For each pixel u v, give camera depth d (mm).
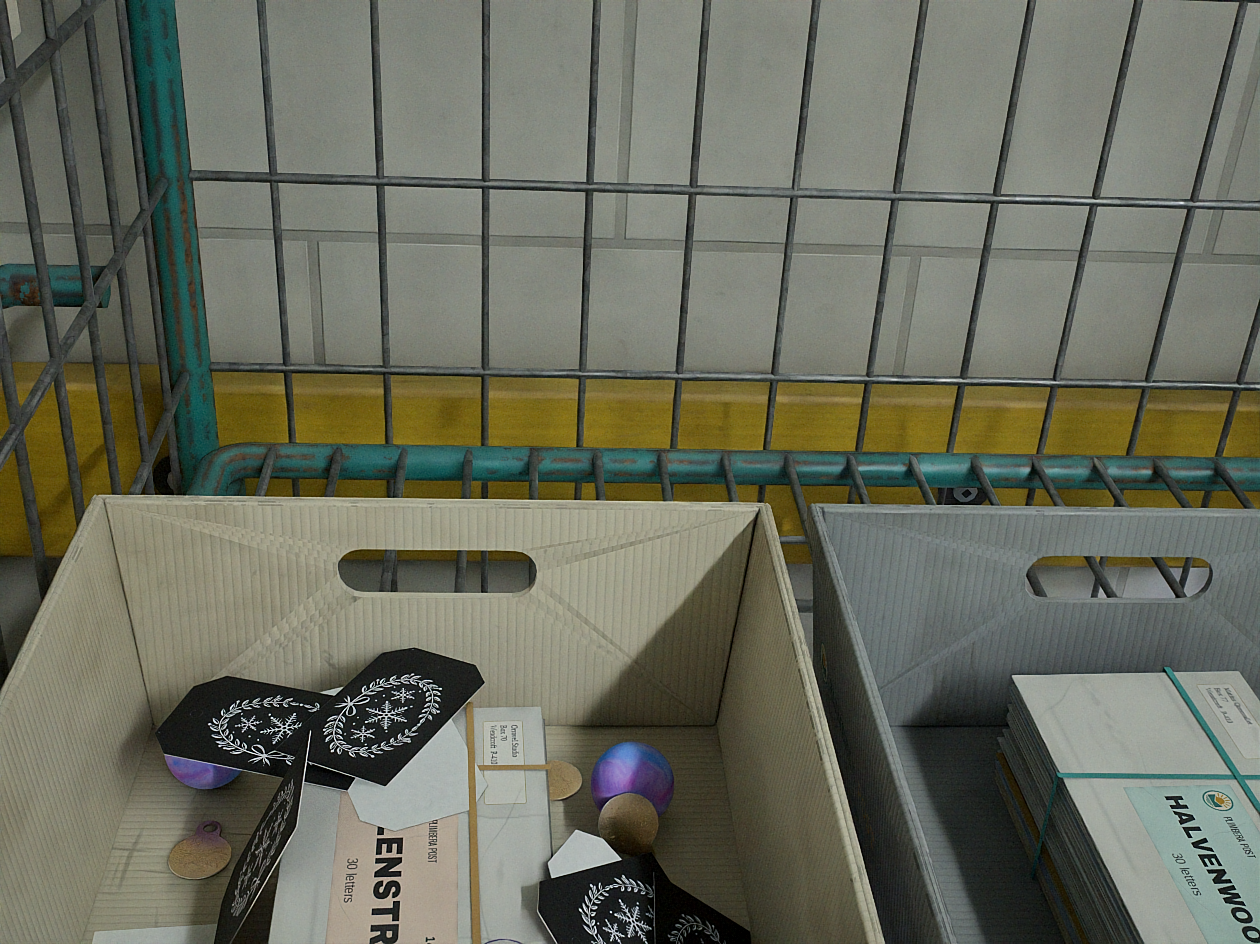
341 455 930
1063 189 1016
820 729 540
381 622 679
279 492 1056
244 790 662
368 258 1010
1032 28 960
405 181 895
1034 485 972
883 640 700
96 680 621
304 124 962
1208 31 968
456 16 933
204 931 593
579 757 692
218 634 676
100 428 1022
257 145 967
